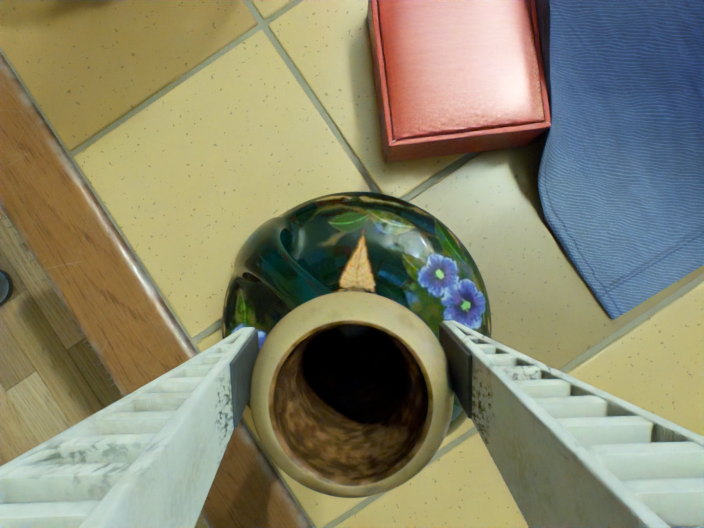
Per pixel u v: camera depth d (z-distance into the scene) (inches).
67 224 12.88
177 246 12.81
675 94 12.00
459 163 12.74
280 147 12.80
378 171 12.72
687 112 11.94
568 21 12.50
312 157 12.77
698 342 12.42
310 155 12.78
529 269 12.57
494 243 12.61
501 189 12.63
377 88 12.18
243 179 12.81
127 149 12.90
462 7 11.00
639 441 2.94
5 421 36.12
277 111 12.82
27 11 13.05
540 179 11.99
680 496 2.22
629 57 12.24
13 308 36.29
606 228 12.28
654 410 12.41
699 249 12.34
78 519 2.18
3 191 12.94
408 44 11.02
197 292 12.77
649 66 12.13
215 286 12.76
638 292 12.37
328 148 12.77
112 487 2.39
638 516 2.03
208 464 3.70
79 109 12.96
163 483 2.79
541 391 3.63
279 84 12.84
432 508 12.50
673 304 12.47
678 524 2.24
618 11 12.12
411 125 11.00
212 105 12.87
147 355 12.75
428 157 12.65
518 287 12.57
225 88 12.87
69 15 13.02
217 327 12.81
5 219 36.45
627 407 3.15
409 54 11.01
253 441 12.76
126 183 12.88
